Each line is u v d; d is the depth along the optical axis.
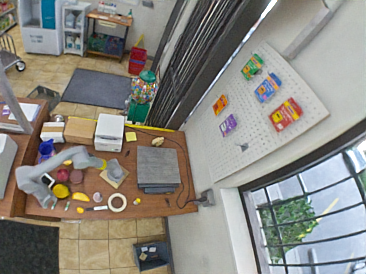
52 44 1.940
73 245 1.064
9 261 0.641
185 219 1.189
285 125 0.491
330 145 0.451
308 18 0.418
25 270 0.688
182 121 1.287
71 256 0.997
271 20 0.595
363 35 0.240
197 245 0.973
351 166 0.418
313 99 0.416
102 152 0.963
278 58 0.549
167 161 1.080
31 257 0.792
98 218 0.736
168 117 1.386
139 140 1.144
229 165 0.782
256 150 0.634
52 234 1.018
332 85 0.369
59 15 1.666
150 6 2.281
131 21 2.298
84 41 2.593
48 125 0.798
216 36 0.781
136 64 2.580
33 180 0.382
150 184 0.943
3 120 0.593
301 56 0.472
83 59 2.427
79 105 1.909
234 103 0.797
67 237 1.078
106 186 0.858
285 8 0.511
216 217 0.847
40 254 0.856
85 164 0.499
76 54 2.420
